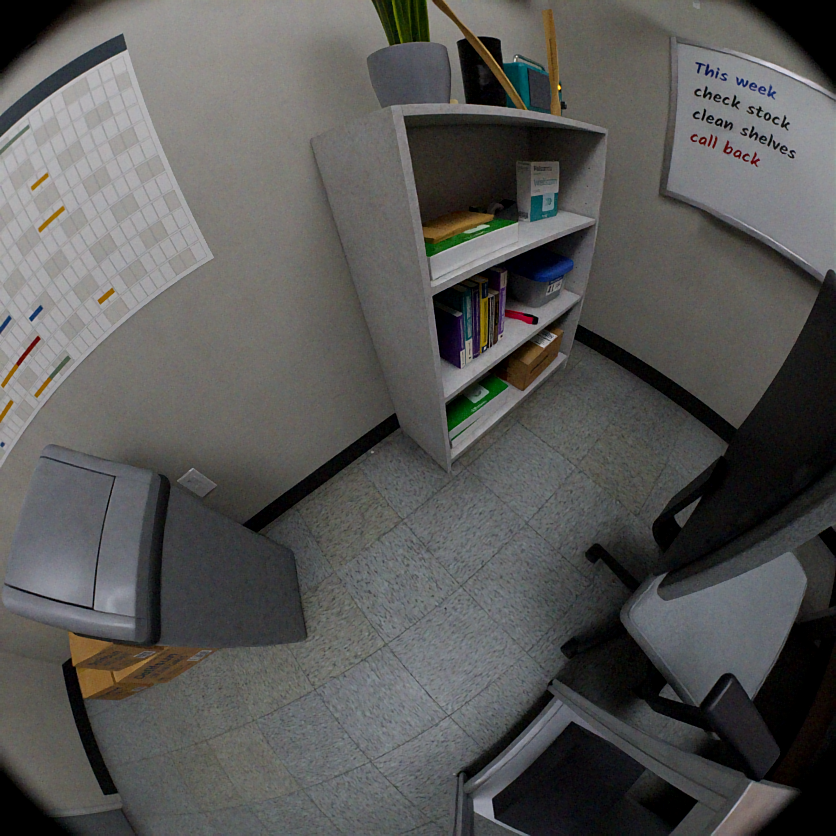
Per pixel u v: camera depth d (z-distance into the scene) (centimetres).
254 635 53.9
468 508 97.7
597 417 110.0
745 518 14.6
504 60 42.5
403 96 29.9
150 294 40.5
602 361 128.3
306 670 69.6
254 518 97.3
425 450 113.2
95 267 29.2
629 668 53.2
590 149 54.8
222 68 20.1
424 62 24.2
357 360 88.4
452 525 95.0
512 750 39.7
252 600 60.6
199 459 69.6
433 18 26.8
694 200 51.0
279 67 25.6
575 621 67.8
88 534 28.5
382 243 48.9
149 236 34.0
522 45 39.0
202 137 28.5
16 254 14.3
